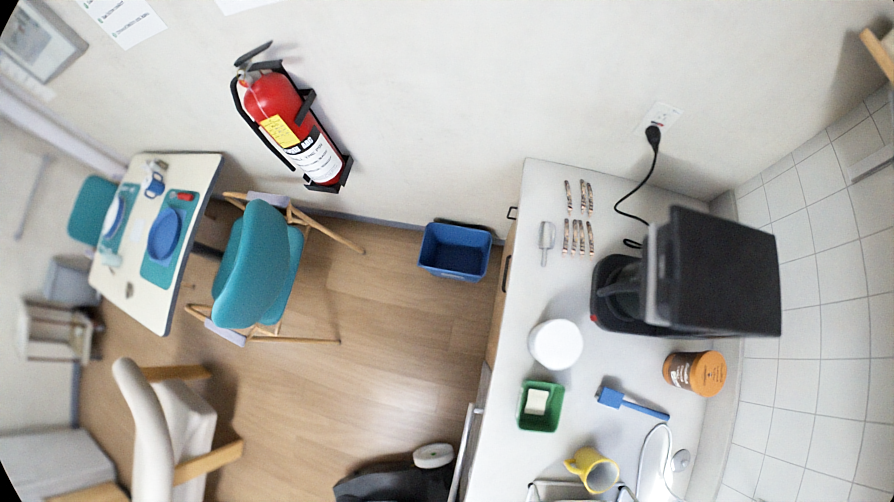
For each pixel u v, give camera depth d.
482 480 0.537
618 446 0.538
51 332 1.115
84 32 0.285
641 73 0.403
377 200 1.284
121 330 1.502
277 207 1.692
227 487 1.198
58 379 1.111
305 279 1.567
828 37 0.156
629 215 0.686
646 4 0.282
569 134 0.623
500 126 0.654
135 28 0.340
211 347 1.465
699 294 0.323
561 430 0.561
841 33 0.135
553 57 0.432
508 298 0.651
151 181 0.853
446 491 1.069
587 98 0.502
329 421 1.343
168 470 0.687
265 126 0.550
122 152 1.103
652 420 0.548
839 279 0.261
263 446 1.294
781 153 0.410
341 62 0.519
